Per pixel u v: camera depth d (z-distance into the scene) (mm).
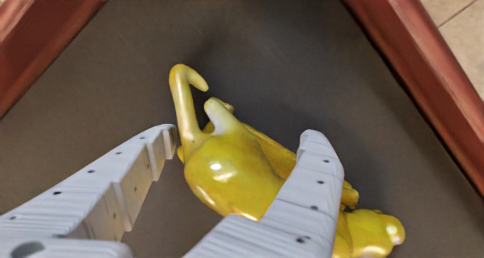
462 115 85
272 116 120
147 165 103
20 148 132
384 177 127
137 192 94
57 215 71
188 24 108
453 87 80
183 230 145
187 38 110
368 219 114
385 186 129
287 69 112
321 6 103
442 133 121
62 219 69
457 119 95
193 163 97
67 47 113
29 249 50
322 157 92
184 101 103
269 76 113
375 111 116
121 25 109
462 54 883
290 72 112
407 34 78
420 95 115
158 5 106
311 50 109
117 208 86
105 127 126
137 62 114
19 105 124
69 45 113
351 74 111
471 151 109
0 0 895
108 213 81
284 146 124
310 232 66
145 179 100
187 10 106
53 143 130
